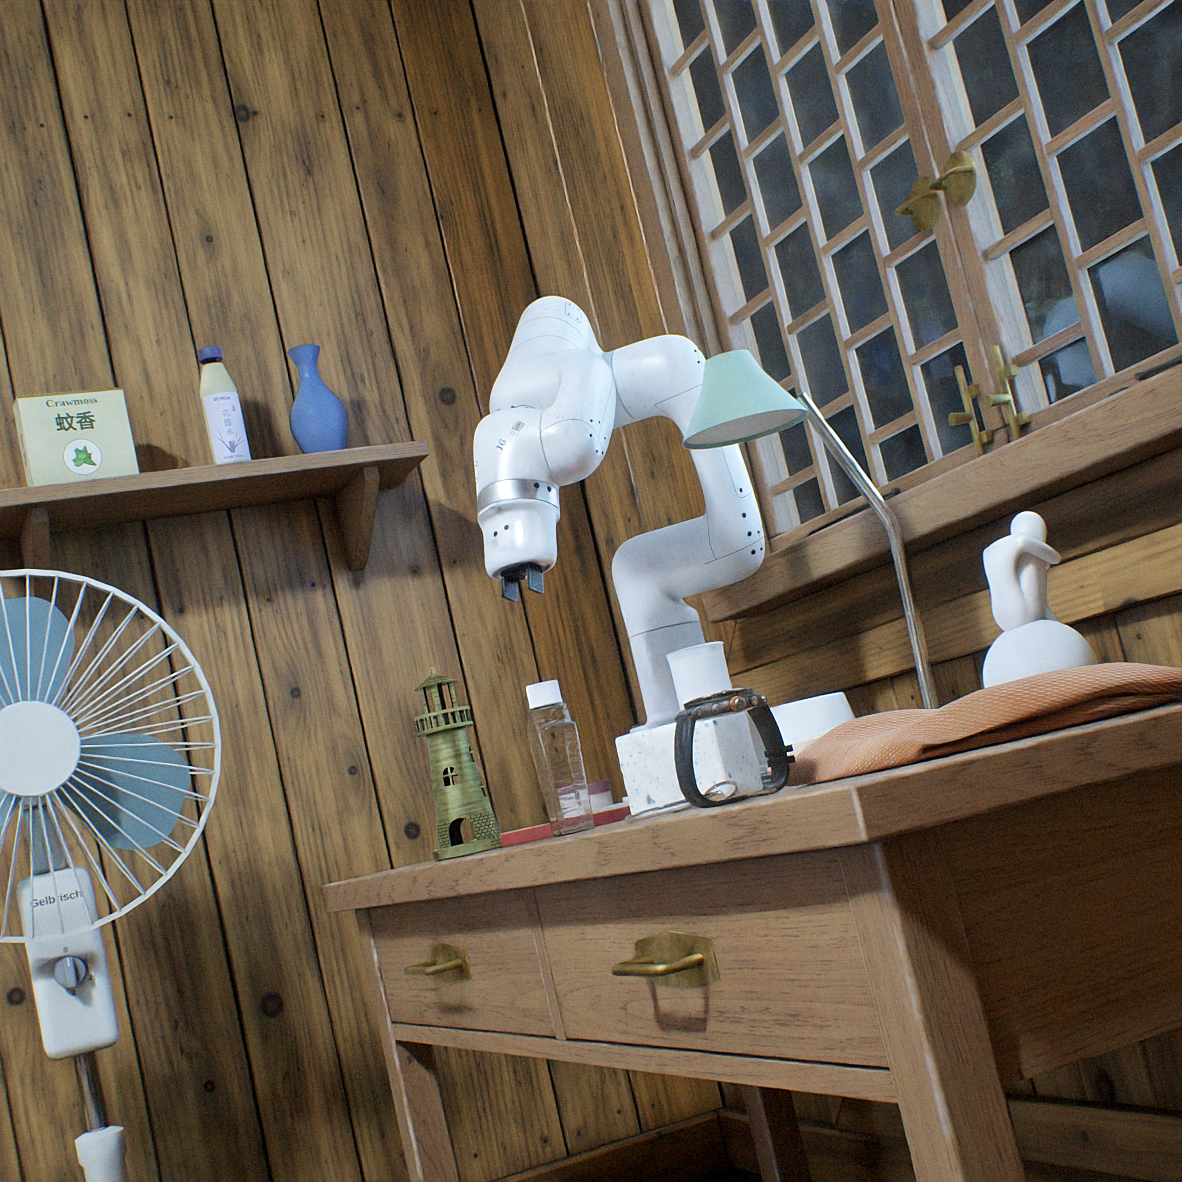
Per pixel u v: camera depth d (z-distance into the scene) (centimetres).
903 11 174.6
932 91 172.3
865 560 177.5
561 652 250.7
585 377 159.7
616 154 226.8
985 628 171.7
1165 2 144.7
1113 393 150.6
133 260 237.5
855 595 191.3
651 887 119.0
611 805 179.3
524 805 243.4
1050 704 109.2
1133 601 151.9
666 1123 242.0
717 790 118.6
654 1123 241.3
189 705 227.8
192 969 221.0
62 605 224.1
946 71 172.9
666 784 132.1
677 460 224.4
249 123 248.6
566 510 255.9
